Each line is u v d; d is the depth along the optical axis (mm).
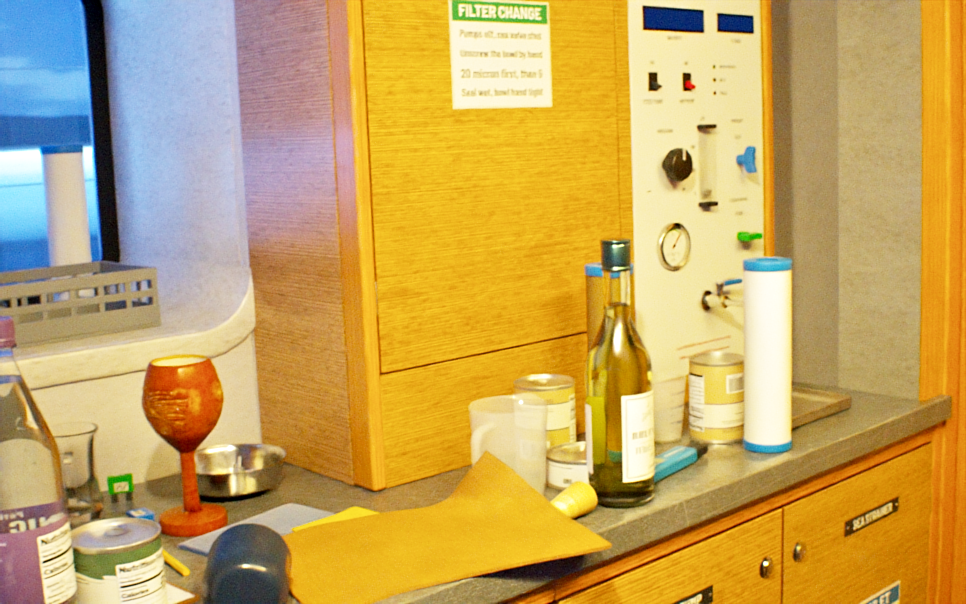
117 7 1721
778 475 1380
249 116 1475
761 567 1393
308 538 1180
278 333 1485
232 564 973
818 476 1464
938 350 1680
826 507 1483
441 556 1116
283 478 1441
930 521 1687
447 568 1080
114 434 1414
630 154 1626
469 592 1062
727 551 1346
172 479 1449
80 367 1369
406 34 1353
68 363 1359
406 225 1375
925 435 1648
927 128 1651
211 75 1535
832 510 1494
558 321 1557
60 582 866
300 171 1403
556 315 1553
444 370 1431
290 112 1404
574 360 1583
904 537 1633
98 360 1384
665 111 1664
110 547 897
